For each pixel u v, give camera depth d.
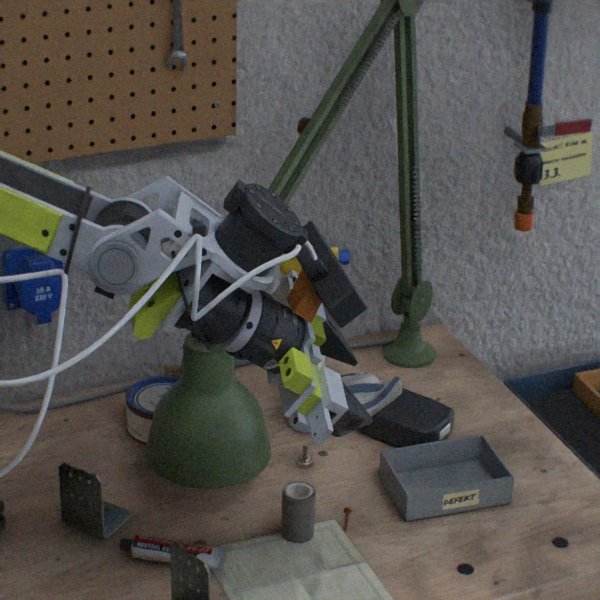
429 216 1.939
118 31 1.637
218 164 1.783
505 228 1.998
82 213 1.230
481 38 1.859
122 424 1.762
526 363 2.112
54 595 1.475
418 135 1.881
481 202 1.964
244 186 1.244
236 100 1.732
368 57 1.654
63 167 1.703
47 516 1.594
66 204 1.241
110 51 1.643
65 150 1.670
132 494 1.635
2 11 1.573
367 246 1.919
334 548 1.555
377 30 1.650
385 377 1.874
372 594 1.488
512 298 2.052
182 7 1.656
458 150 1.915
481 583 1.509
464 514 1.616
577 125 1.863
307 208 1.859
